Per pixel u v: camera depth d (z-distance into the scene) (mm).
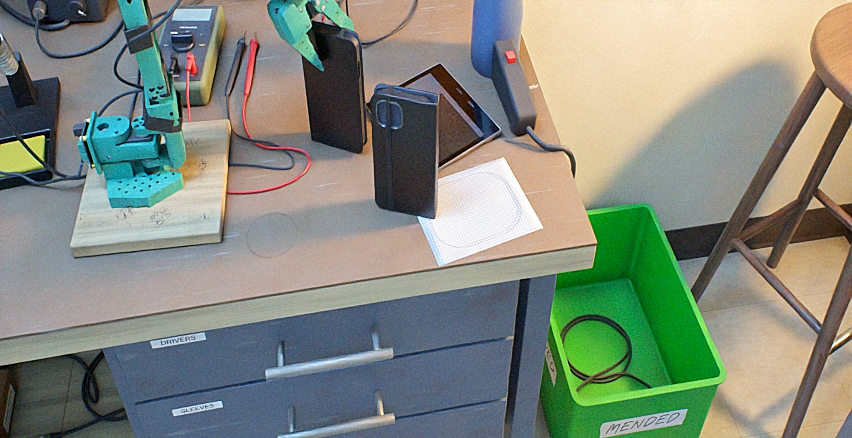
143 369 998
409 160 952
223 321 941
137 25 866
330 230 990
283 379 1063
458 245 976
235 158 1070
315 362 993
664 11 1684
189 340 982
